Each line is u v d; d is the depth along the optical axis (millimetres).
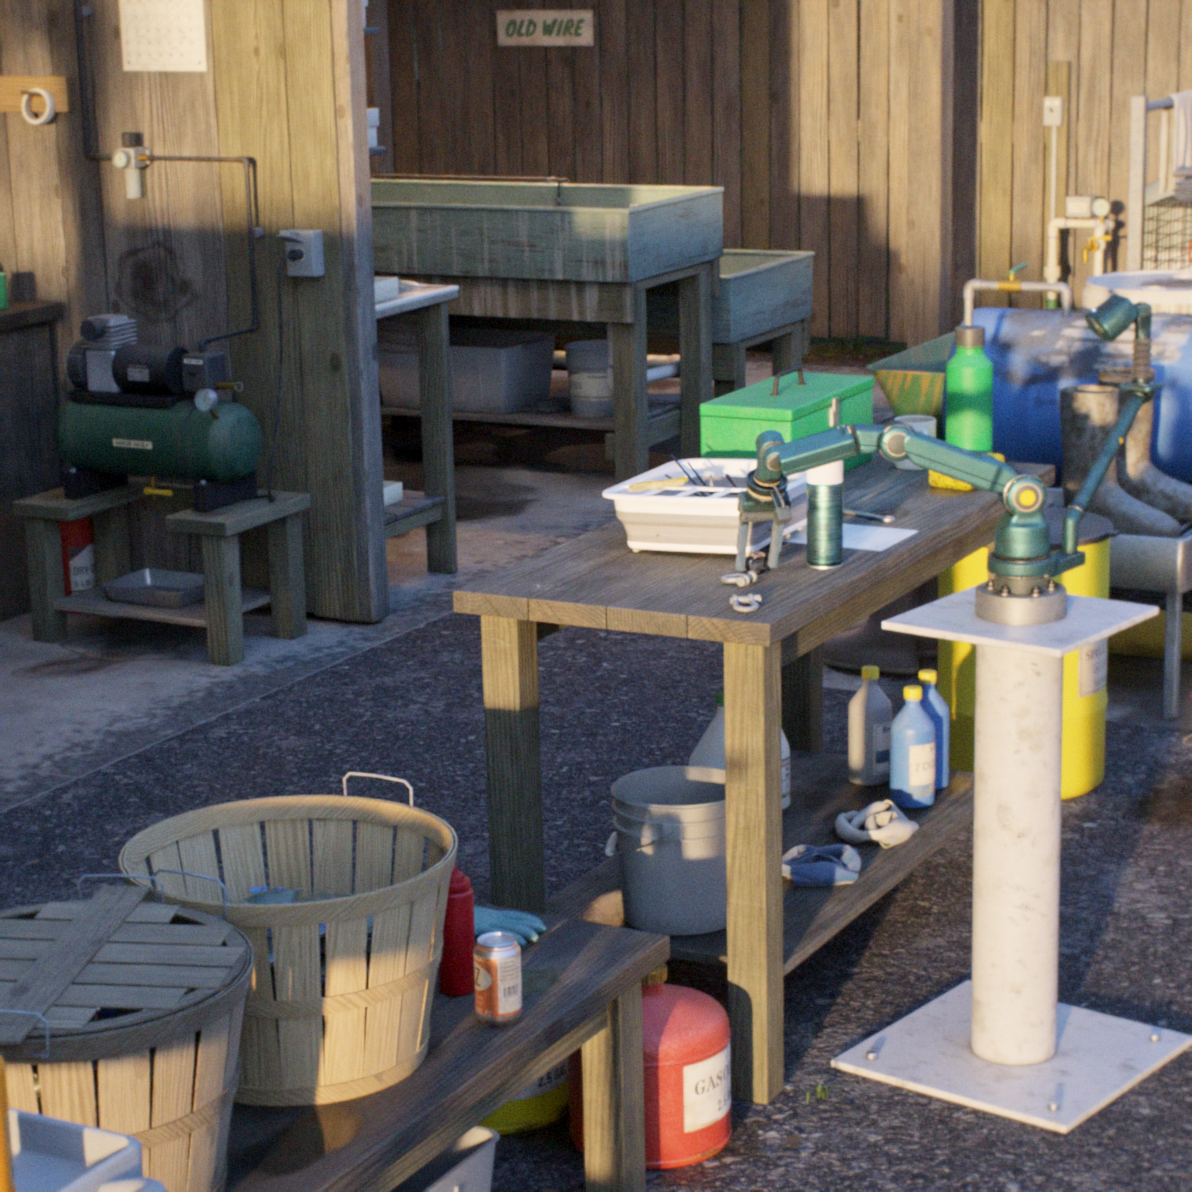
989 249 11844
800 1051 4808
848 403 5433
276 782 6393
